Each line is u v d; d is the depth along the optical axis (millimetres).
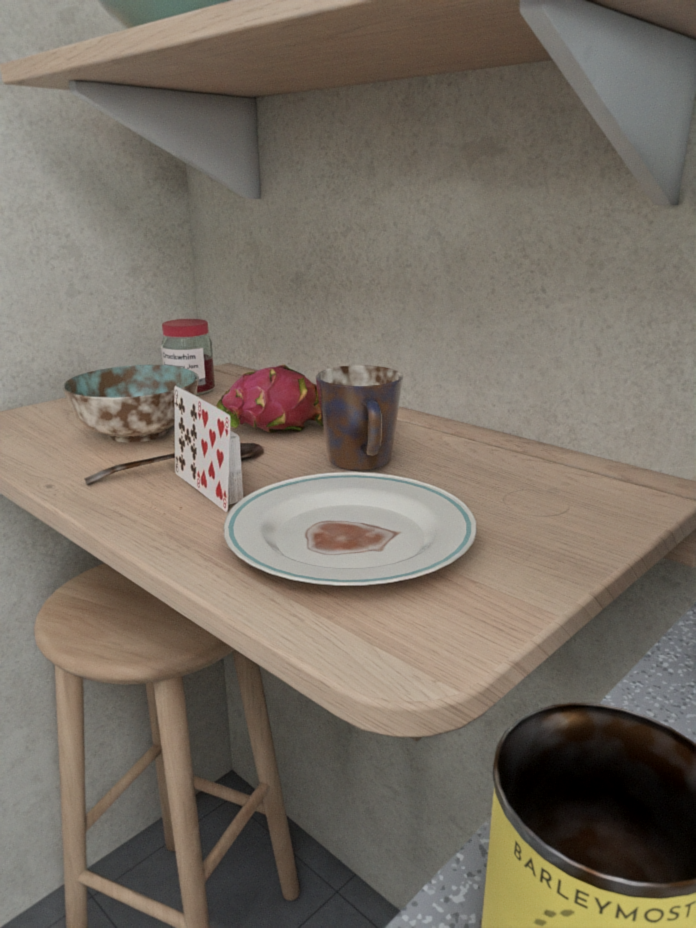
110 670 853
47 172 978
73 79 803
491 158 763
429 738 1076
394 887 1243
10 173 945
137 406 762
